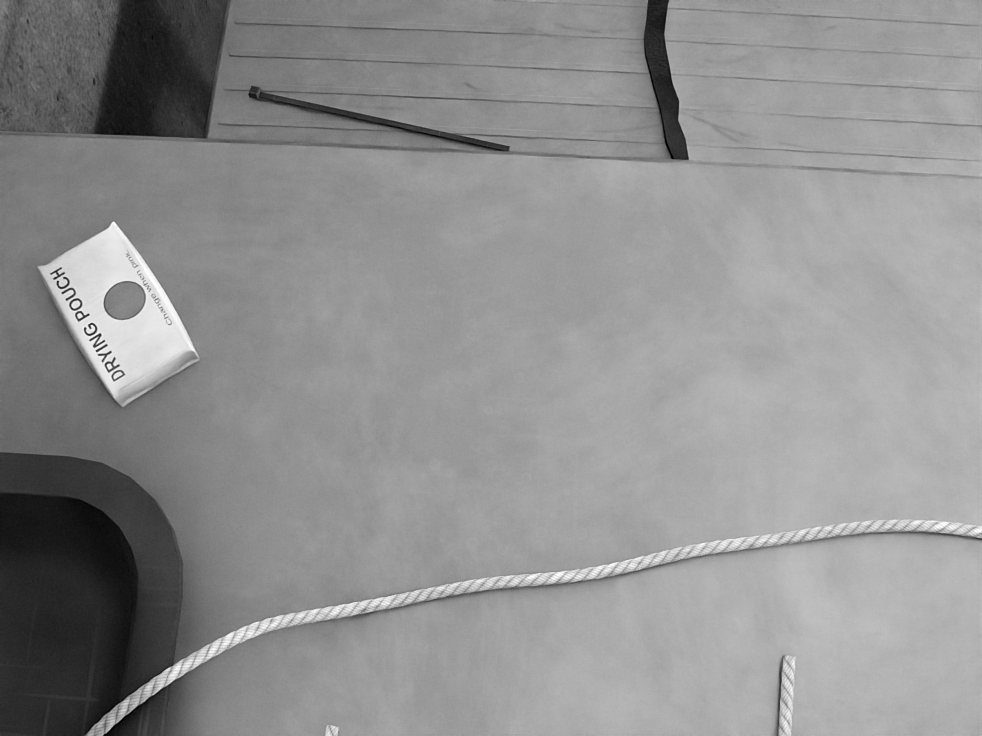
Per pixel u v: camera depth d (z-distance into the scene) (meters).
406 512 0.385
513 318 0.407
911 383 0.396
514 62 0.884
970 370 0.397
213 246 0.418
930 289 0.407
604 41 0.890
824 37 0.888
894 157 0.852
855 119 0.864
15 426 0.397
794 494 0.384
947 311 0.404
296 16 0.903
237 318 0.409
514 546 0.380
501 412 0.395
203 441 0.394
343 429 0.395
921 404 0.393
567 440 0.392
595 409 0.395
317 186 0.425
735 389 0.396
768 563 0.377
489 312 0.407
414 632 0.372
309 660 0.370
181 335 0.397
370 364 0.402
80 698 0.363
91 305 0.401
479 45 0.891
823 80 0.874
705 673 0.366
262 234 0.419
